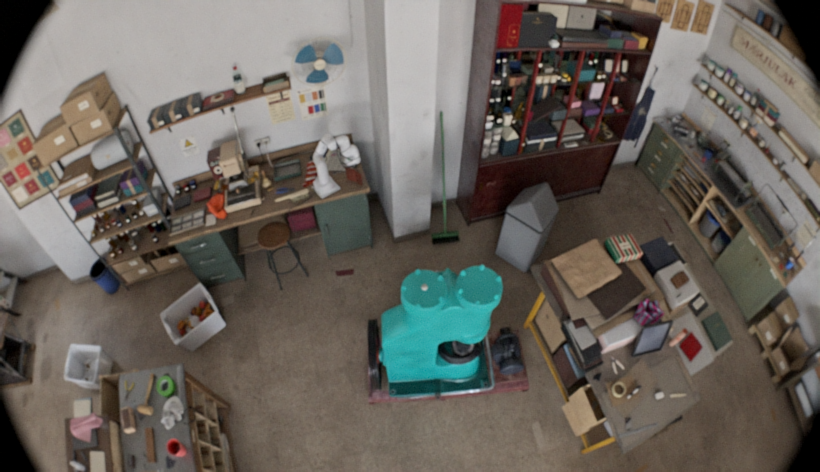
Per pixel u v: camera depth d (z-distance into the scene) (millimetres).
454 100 3212
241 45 2516
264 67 2742
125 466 1711
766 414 2556
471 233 4027
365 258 3839
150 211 3020
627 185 4527
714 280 3632
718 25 2985
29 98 1824
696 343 2390
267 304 3517
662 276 2483
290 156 3471
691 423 2686
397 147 3028
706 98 3558
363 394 3032
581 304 2326
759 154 3101
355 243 3758
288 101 3067
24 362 2678
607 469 2554
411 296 2062
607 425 2602
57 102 2034
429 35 2336
